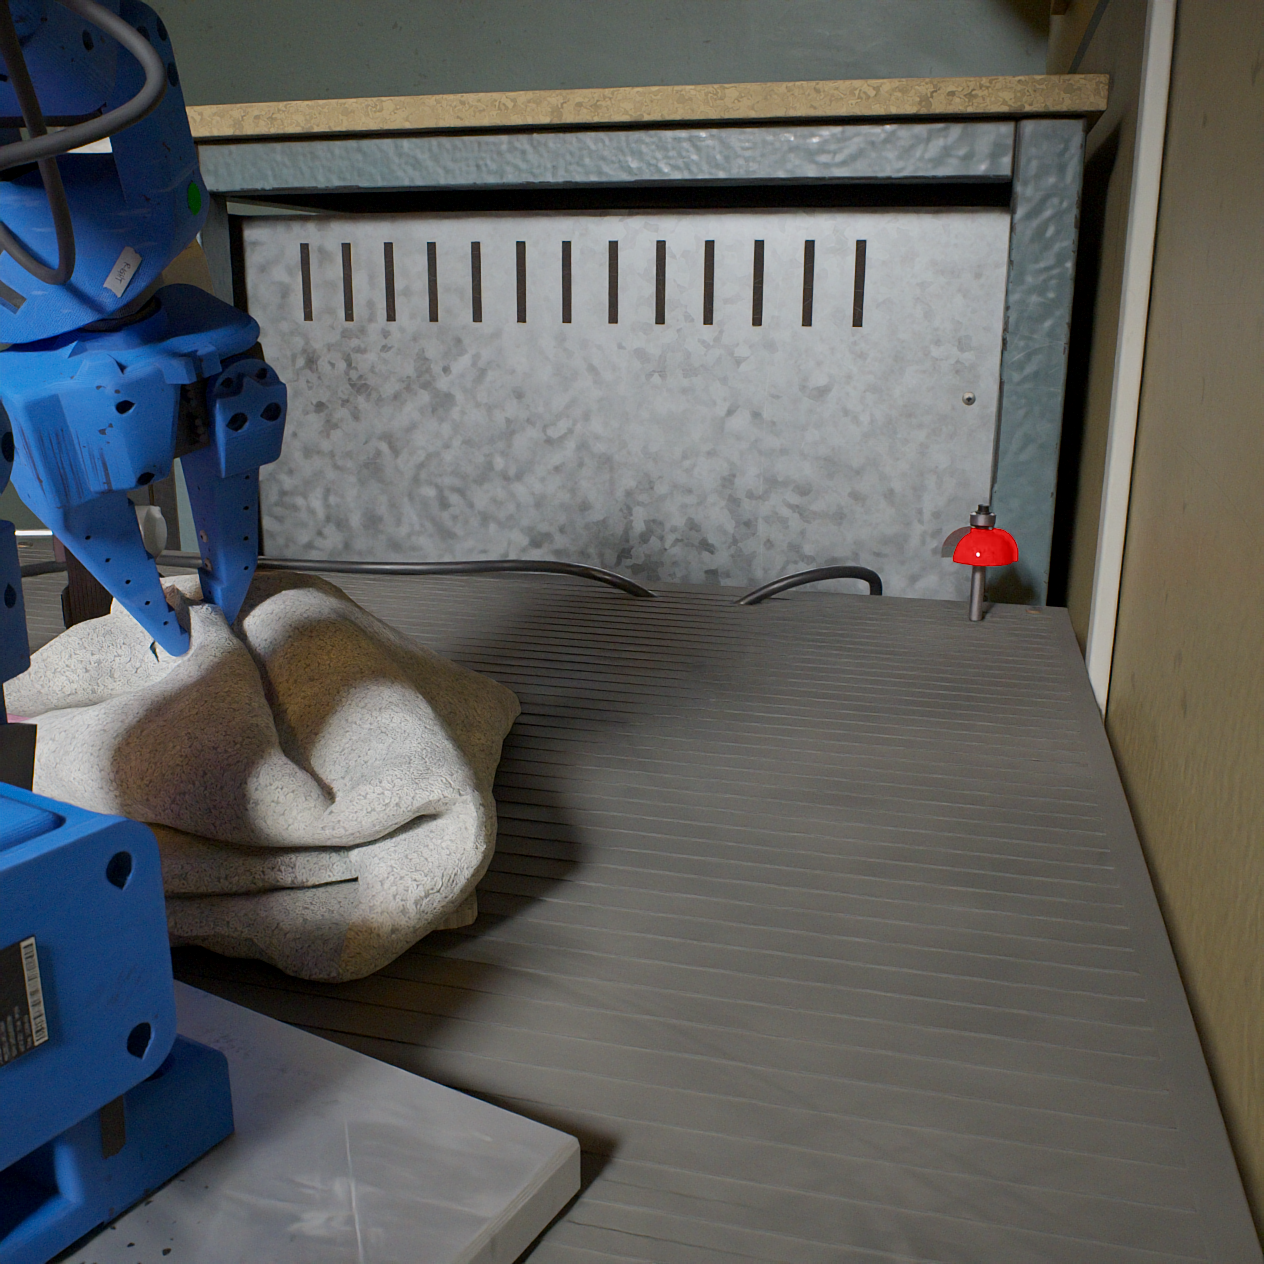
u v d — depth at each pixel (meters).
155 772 0.308
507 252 0.781
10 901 0.163
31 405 0.292
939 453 0.743
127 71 0.265
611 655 0.560
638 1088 0.254
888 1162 0.232
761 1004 0.285
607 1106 0.248
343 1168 0.210
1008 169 0.649
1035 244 0.652
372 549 0.856
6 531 0.224
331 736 0.322
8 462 0.215
